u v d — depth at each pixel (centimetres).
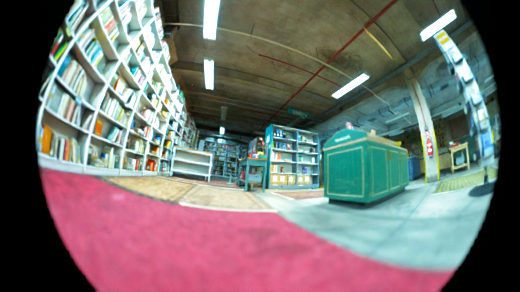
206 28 200.0
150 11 105.8
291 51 314.1
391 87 311.9
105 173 89.1
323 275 31.0
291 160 461.9
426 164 181.4
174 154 339.6
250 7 203.7
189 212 91.9
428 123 188.0
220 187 301.4
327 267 35.7
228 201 164.1
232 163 914.2
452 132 255.5
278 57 338.2
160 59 211.7
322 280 28.1
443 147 306.3
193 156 396.7
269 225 91.8
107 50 67.0
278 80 433.6
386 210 94.6
